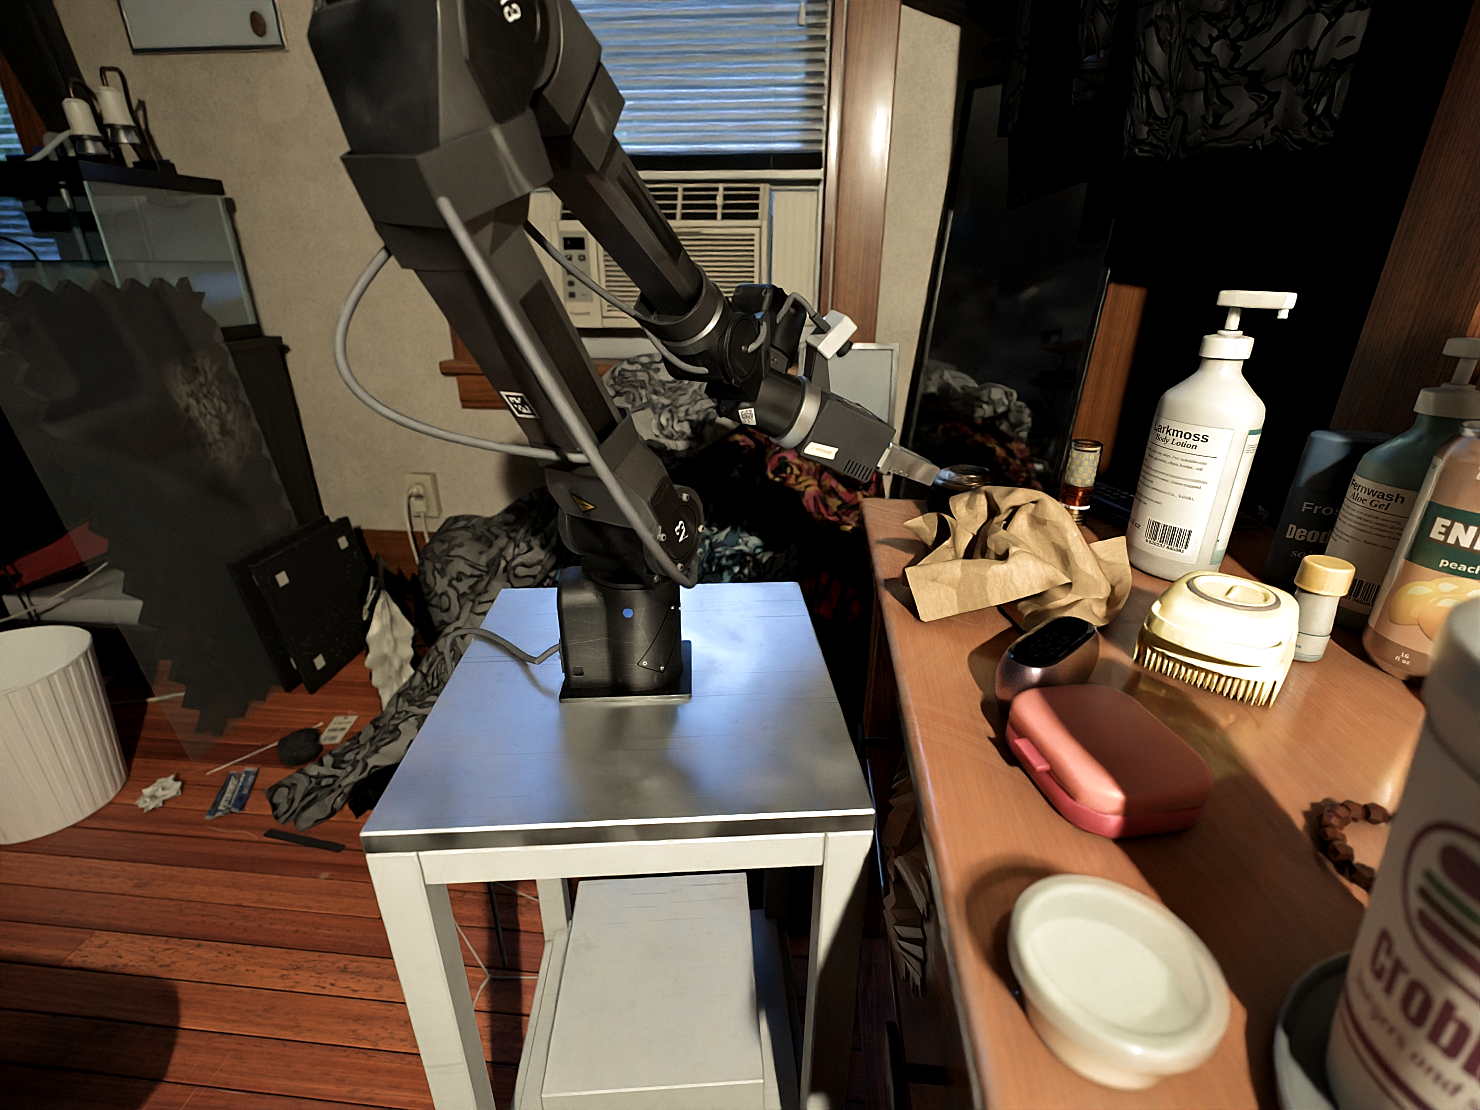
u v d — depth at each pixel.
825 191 1.532
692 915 0.711
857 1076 0.800
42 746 1.085
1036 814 0.329
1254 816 0.328
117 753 1.220
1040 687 0.378
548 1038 0.695
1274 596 0.419
